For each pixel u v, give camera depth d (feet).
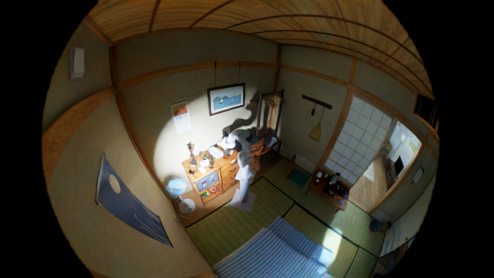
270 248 4.104
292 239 4.476
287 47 5.799
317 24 1.848
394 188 2.702
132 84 2.694
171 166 5.343
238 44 4.564
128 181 1.906
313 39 3.374
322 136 6.558
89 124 0.856
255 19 2.510
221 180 6.325
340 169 6.218
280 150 9.789
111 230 0.581
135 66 2.506
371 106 3.610
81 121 0.586
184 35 3.012
